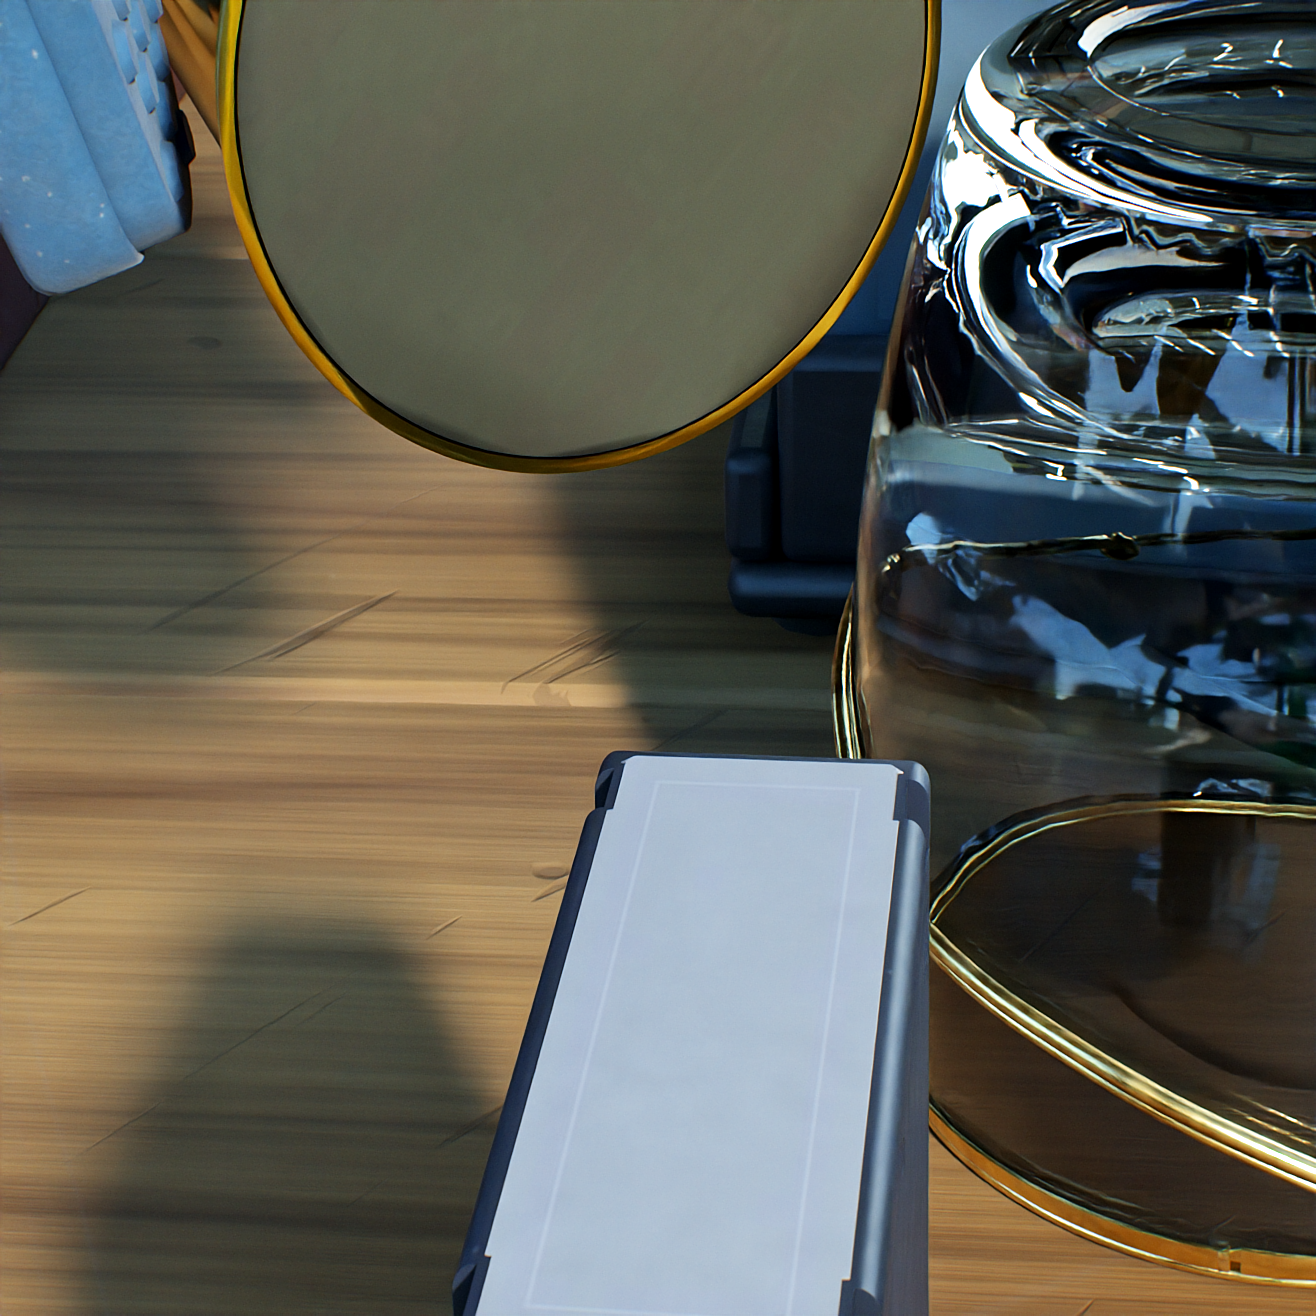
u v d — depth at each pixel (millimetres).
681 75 166
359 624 353
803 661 339
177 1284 247
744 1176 133
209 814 315
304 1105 268
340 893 300
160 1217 255
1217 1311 238
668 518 375
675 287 173
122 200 173
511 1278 127
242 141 163
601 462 179
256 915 297
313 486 389
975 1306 240
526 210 169
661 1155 135
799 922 151
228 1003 283
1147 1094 233
